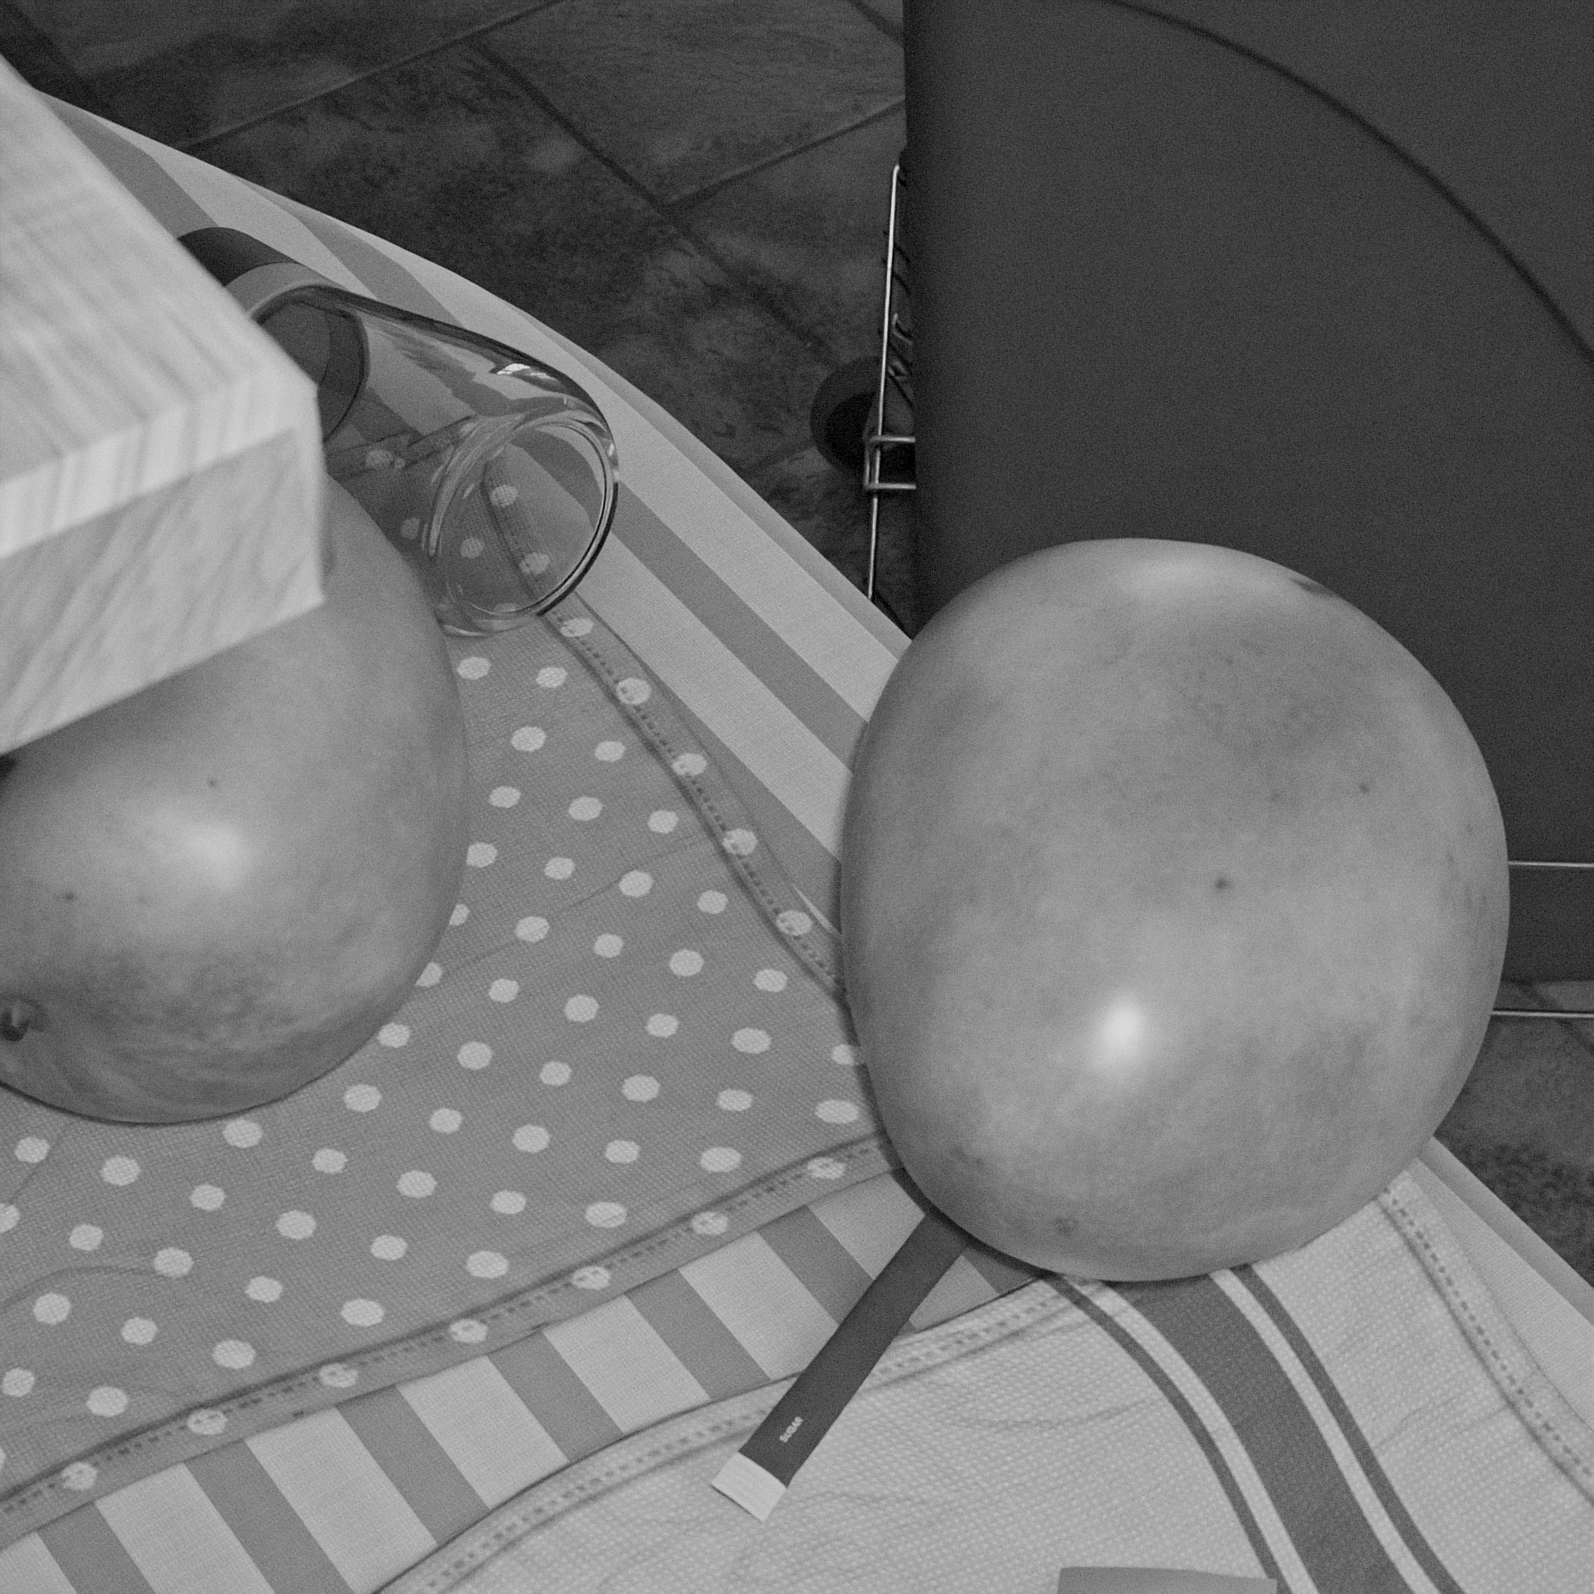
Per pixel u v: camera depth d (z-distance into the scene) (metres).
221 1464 0.724
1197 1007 0.673
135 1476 0.721
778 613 0.883
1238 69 1.424
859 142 2.460
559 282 2.365
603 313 2.343
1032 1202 0.682
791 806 0.841
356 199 2.425
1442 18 1.393
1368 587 1.616
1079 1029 0.673
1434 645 1.639
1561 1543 0.707
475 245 2.391
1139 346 1.528
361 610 0.738
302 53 2.535
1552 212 1.455
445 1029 0.797
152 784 0.699
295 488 0.347
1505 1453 0.721
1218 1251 0.690
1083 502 1.594
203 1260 0.756
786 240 2.391
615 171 2.445
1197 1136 0.675
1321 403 1.542
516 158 2.453
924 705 0.723
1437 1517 0.711
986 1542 0.709
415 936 0.730
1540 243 1.467
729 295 2.354
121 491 0.336
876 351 2.315
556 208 2.416
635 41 2.539
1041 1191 0.680
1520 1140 1.890
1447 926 0.698
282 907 0.703
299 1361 0.738
